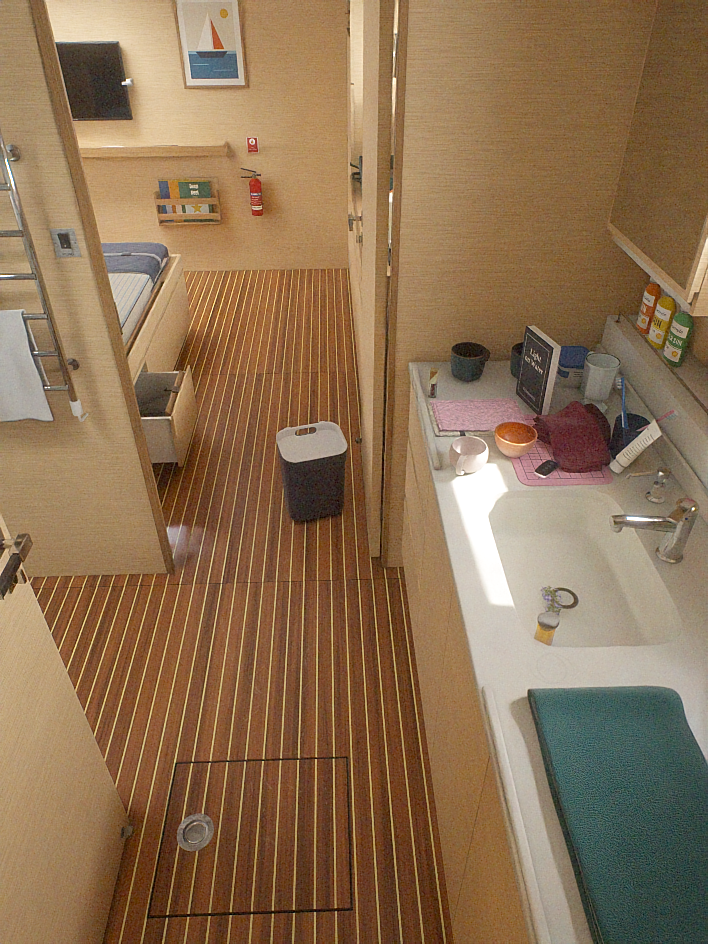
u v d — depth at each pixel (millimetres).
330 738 2003
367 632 2319
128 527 2406
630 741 1016
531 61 1579
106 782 1635
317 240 4936
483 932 1171
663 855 887
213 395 3596
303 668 2203
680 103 1400
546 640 1305
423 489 1826
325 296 4649
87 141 4492
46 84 1575
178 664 2218
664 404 1629
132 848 1758
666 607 1289
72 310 1911
